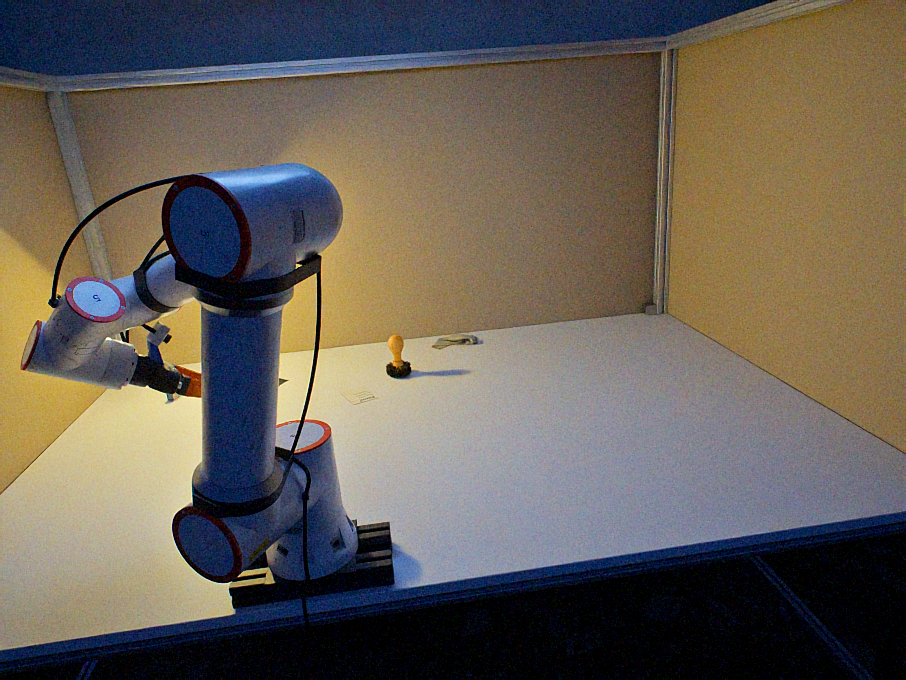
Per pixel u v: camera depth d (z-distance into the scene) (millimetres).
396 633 1941
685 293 2105
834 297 1411
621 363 1833
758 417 1455
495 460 1358
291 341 2141
